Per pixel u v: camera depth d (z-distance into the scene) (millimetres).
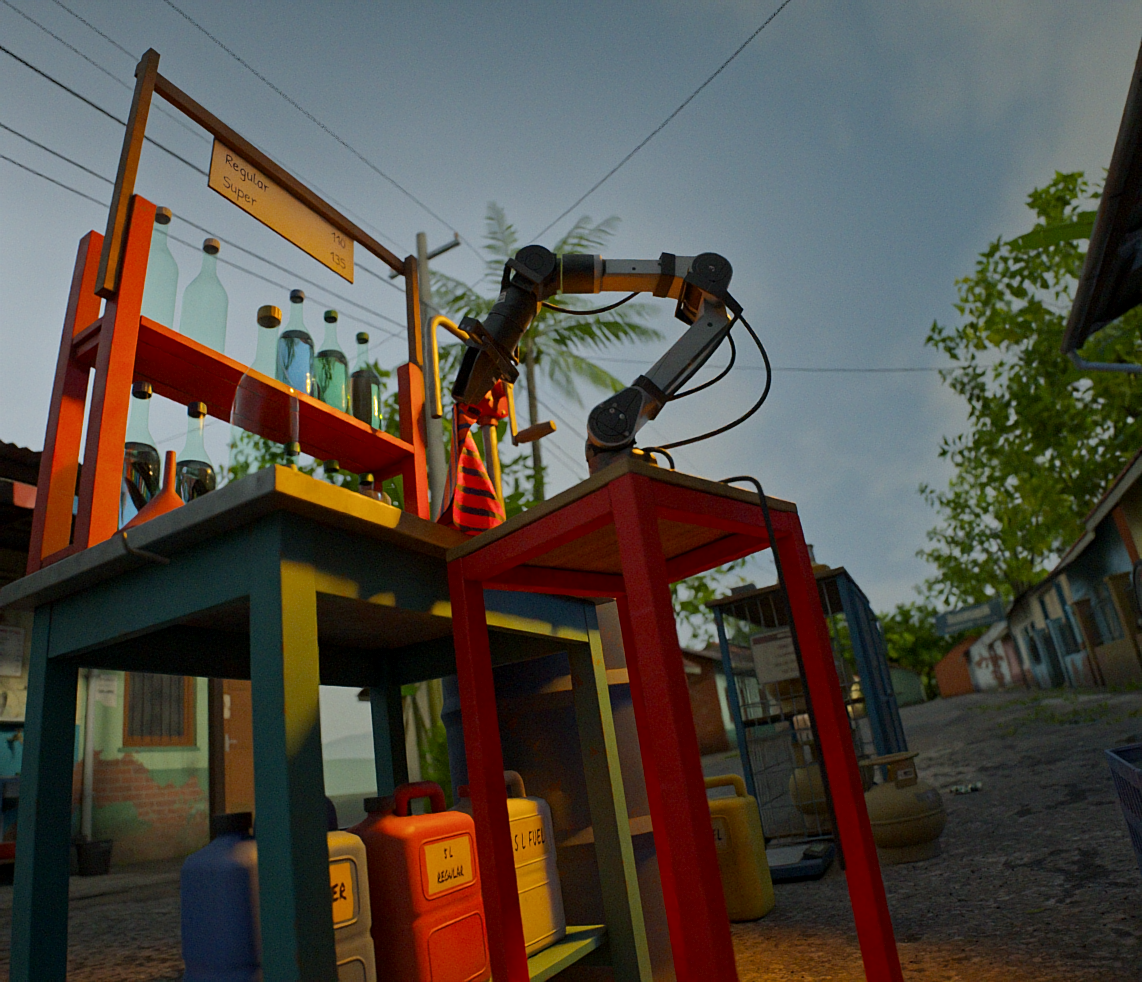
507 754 1399
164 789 6201
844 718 823
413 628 1350
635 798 1360
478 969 890
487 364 1012
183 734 6647
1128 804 1195
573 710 1402
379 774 1413
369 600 807
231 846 697
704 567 988
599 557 970
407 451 1600
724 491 810
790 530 892
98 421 940
